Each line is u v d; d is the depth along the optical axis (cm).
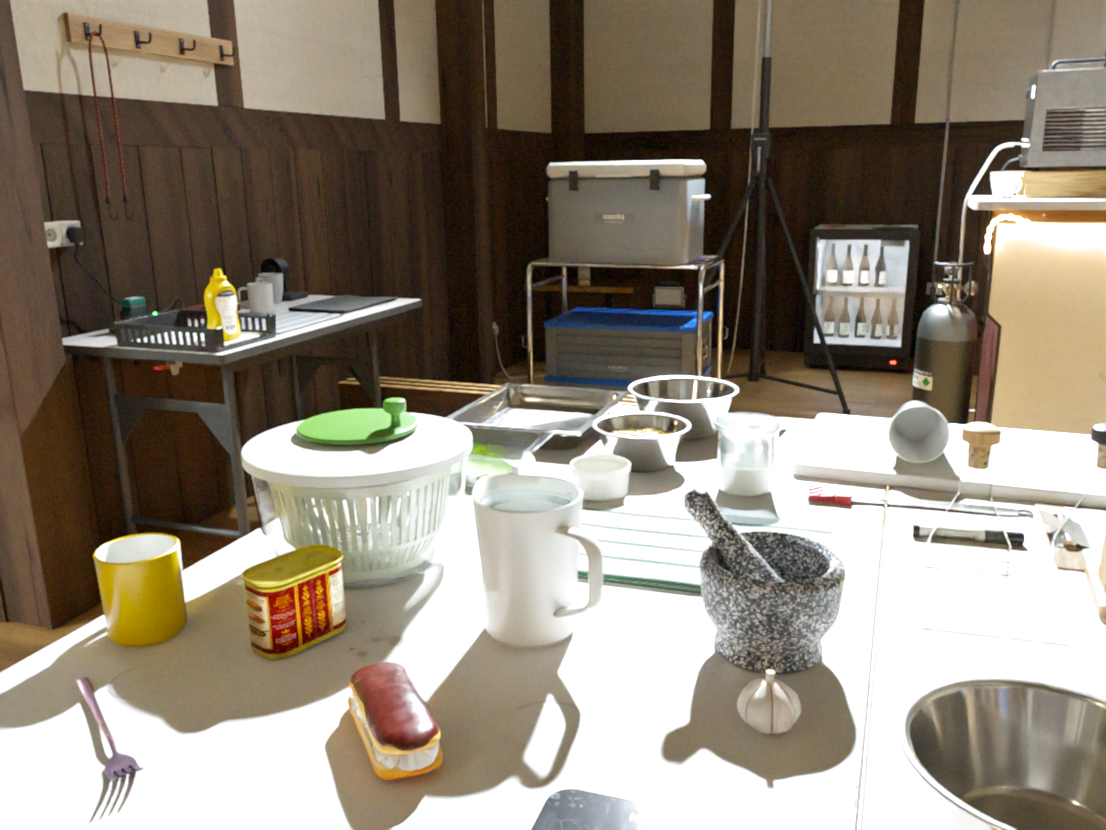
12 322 236.2
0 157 229.6
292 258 371.0
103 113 279.5
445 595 105.4
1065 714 70.0
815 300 551.6
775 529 121.1
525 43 571.0
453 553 117.0
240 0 331.4
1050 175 321.0
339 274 402.8
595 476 132.8
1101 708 68.6
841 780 72.7
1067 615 98.4
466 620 99.5
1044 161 321.9
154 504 311.3
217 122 325.3
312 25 371.4
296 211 371.1
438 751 74.8
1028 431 158.5
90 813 70.3
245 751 77.6
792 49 573.3
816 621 85.5
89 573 265.4
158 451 311.1
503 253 564.7
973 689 71.4
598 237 358.5
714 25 585.6
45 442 248.2
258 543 121.1
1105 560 100.7
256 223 348.8
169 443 315.6
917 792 71.1
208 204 324.6
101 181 280.8
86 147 274.7
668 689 85.7
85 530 262.9
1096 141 315.6
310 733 79.9
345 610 102.2
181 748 78.1
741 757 75.7
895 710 81.8
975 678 71.8
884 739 77.8
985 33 535.0
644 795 71.3
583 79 621.2
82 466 282.3
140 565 92.3
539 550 89.8
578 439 159.2
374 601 104.2
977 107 545.6
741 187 604.5
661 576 107.6
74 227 264.5
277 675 89.2
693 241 360.0
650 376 364.4
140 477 304.5
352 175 406.4
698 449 158.3
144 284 299.8
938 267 574.5
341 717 82.2
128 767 75.2
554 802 68.0
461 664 90.7
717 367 392.8
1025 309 323.1
